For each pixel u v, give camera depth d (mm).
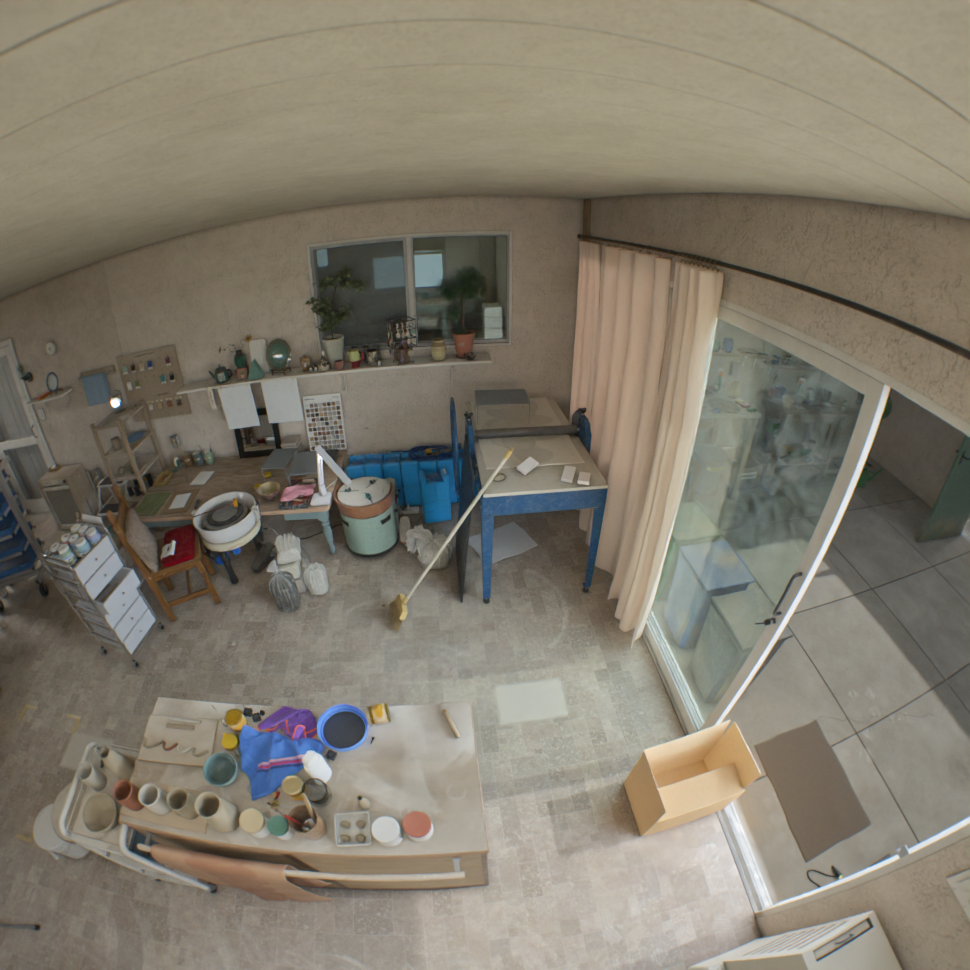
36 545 2697
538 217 3071
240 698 2260
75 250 1408
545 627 2812
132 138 397
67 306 2736
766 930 1083
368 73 395
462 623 2848
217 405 3525
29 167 325
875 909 659
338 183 1545
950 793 1340
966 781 1354
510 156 1132
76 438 3402
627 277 2334
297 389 3339
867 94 254
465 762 1279
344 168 1168
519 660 2596
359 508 3090
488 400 3216
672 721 2173
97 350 3021
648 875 1465
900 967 475
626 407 2537
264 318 3209
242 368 3259
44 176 383
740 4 185
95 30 147
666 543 2153
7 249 744
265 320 3219
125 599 2193
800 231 1101
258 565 3183
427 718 1418
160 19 167
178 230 2196
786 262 1208
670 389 1939
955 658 2090
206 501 3163
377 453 3861
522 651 2654
